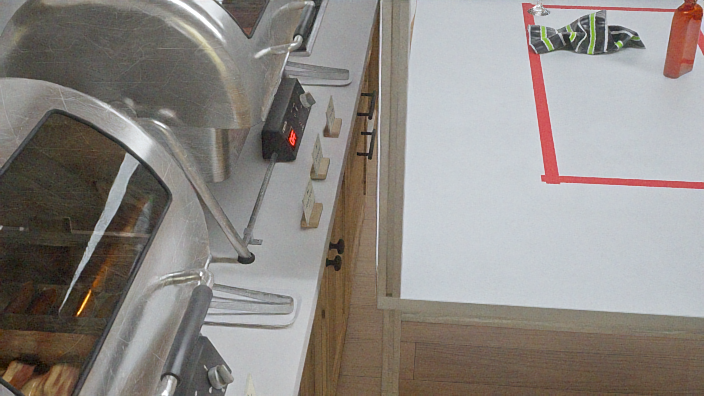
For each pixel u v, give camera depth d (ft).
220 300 5.286
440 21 9.220
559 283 5.683
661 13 9.408
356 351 9.236
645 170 6.812
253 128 7.035
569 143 7.150
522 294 5.592
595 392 8.762
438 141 7.173
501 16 9.333
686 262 5.865
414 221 6.248
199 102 5.243
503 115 7.537
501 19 9.266
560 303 5.521
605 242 6.047
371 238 10.873
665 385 8.842
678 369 9.026
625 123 7.425
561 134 7.270
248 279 5.470
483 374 8.964
